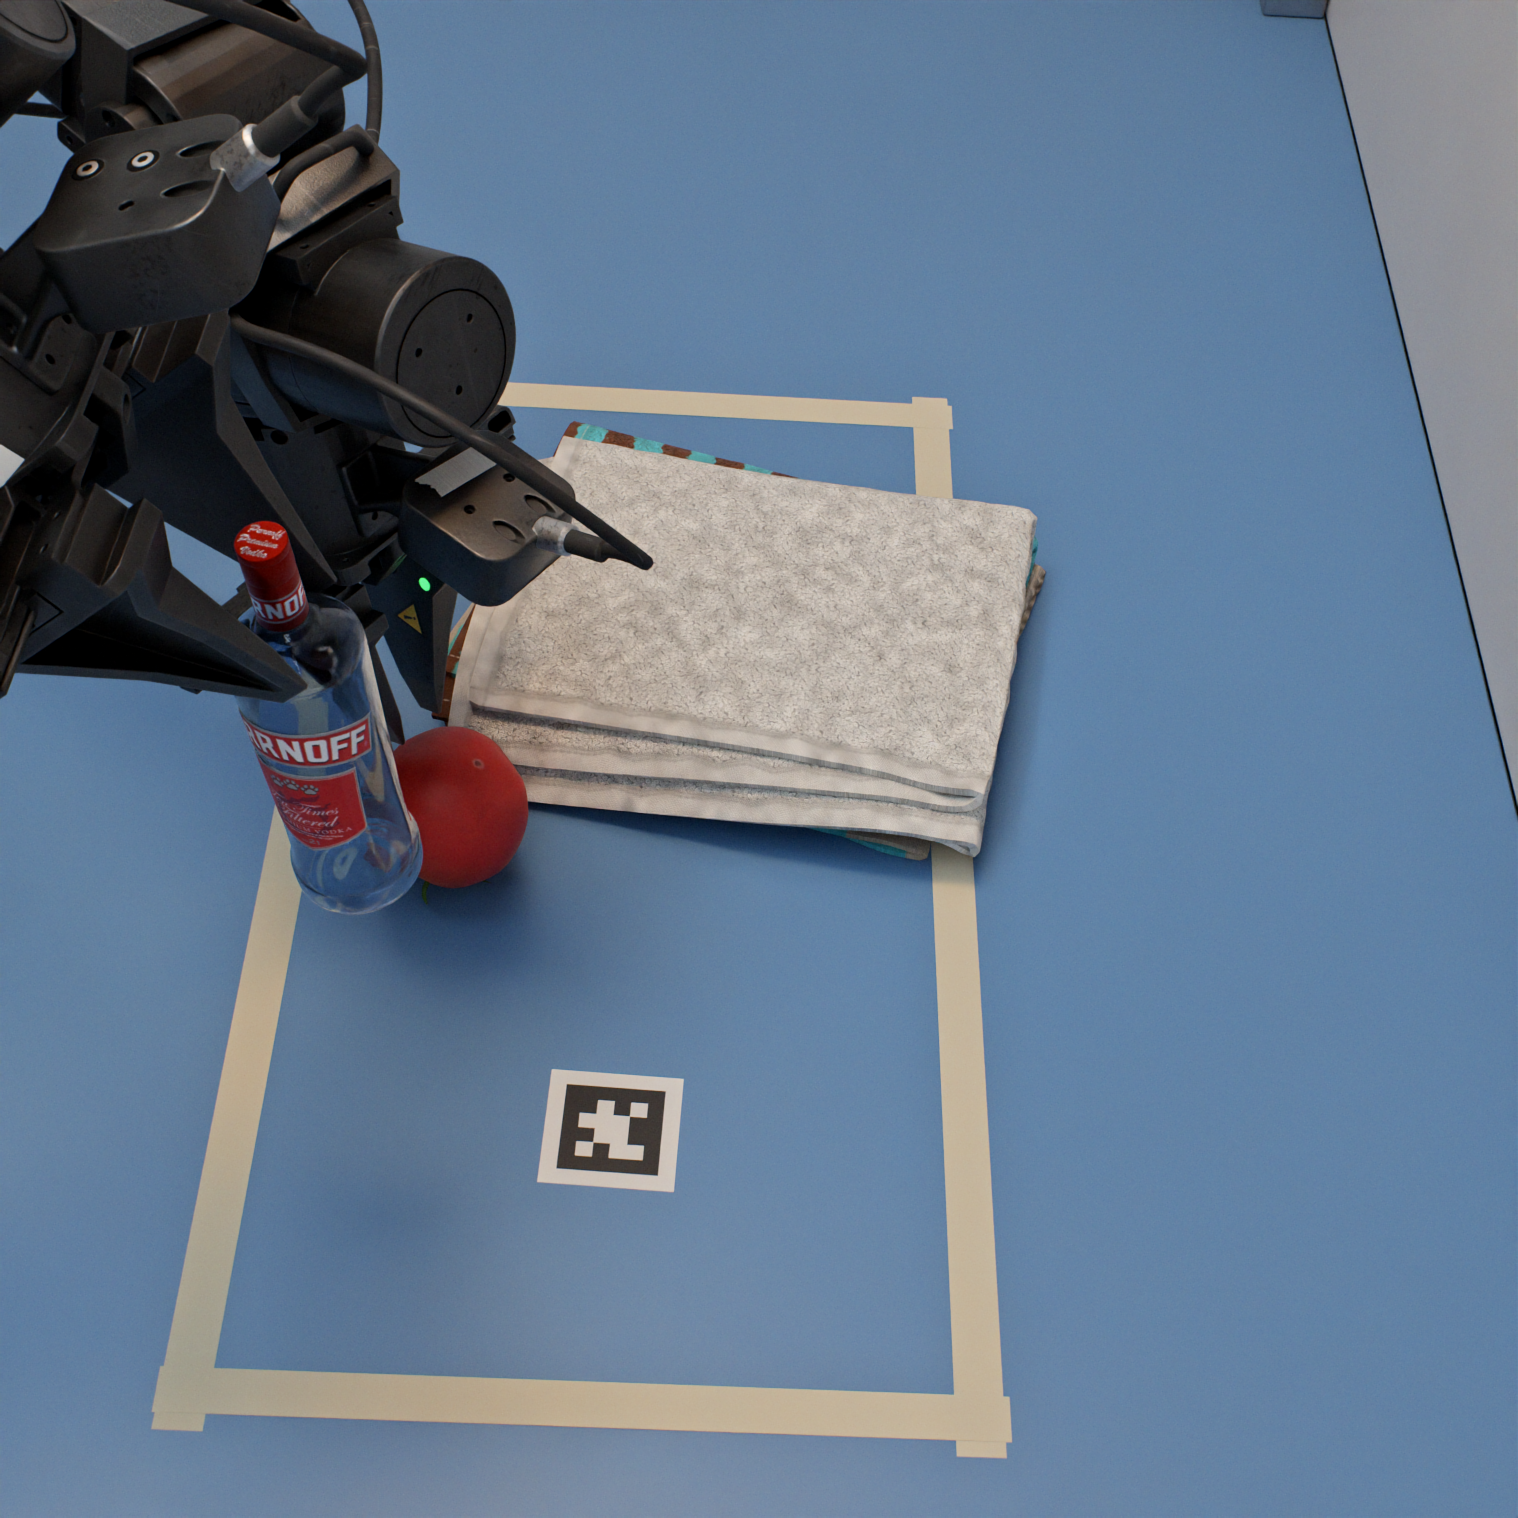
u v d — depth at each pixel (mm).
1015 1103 968
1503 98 1151
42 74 595
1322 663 1136
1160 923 1031
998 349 1270
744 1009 990
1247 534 1190
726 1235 922
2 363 629
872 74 1427
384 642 1110
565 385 1232
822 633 1072
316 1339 885
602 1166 938
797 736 1032
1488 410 1151
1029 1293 913
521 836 1001
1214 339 1286
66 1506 839
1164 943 1024
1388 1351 906
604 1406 874
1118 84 1435
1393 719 1115
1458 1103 980
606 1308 899
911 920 1024
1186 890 1043
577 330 1261
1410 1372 901
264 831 1035
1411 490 1218
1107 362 1269
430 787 972
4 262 622
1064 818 1066
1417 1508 867
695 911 1021
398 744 1071
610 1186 933
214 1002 977
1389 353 1287
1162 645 1138
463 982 991
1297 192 1375
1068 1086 975
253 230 608
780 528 1113
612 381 1236
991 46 1453
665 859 1038
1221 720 1109
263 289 834
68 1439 854
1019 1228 931
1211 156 1393
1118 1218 937
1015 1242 927
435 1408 870
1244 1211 942
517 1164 937
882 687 1053
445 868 981
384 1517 843
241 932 1000
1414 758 1100
